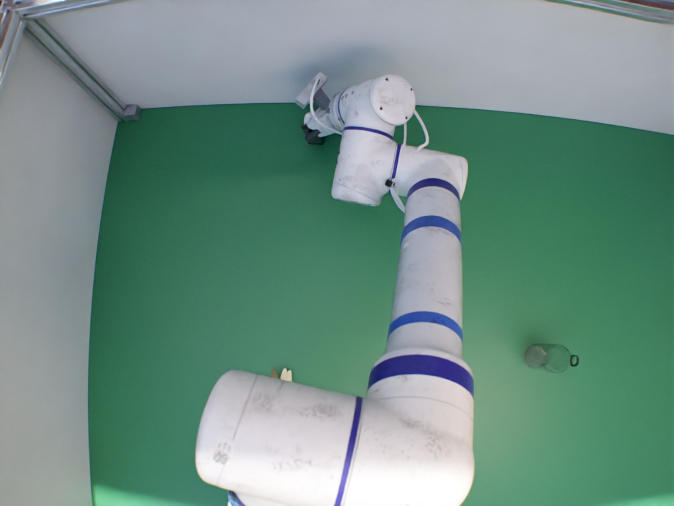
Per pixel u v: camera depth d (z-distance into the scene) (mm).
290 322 1127
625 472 1011
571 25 783
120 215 1196
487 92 1108
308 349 1114
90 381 1118
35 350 890
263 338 1123
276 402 420
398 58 990
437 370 465
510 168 1172
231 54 988
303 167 1195
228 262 1159
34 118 854
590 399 1056
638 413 1039
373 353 1105
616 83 964
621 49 824
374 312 1123
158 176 1210
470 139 1191
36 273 904
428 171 783
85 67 976
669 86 922
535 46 880
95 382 1117
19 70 775
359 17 847
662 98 984
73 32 842
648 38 765
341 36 916
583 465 1025
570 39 831
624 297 1098
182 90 1153
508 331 1100
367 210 1168
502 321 1105
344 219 1166
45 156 914
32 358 876
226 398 416
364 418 417
